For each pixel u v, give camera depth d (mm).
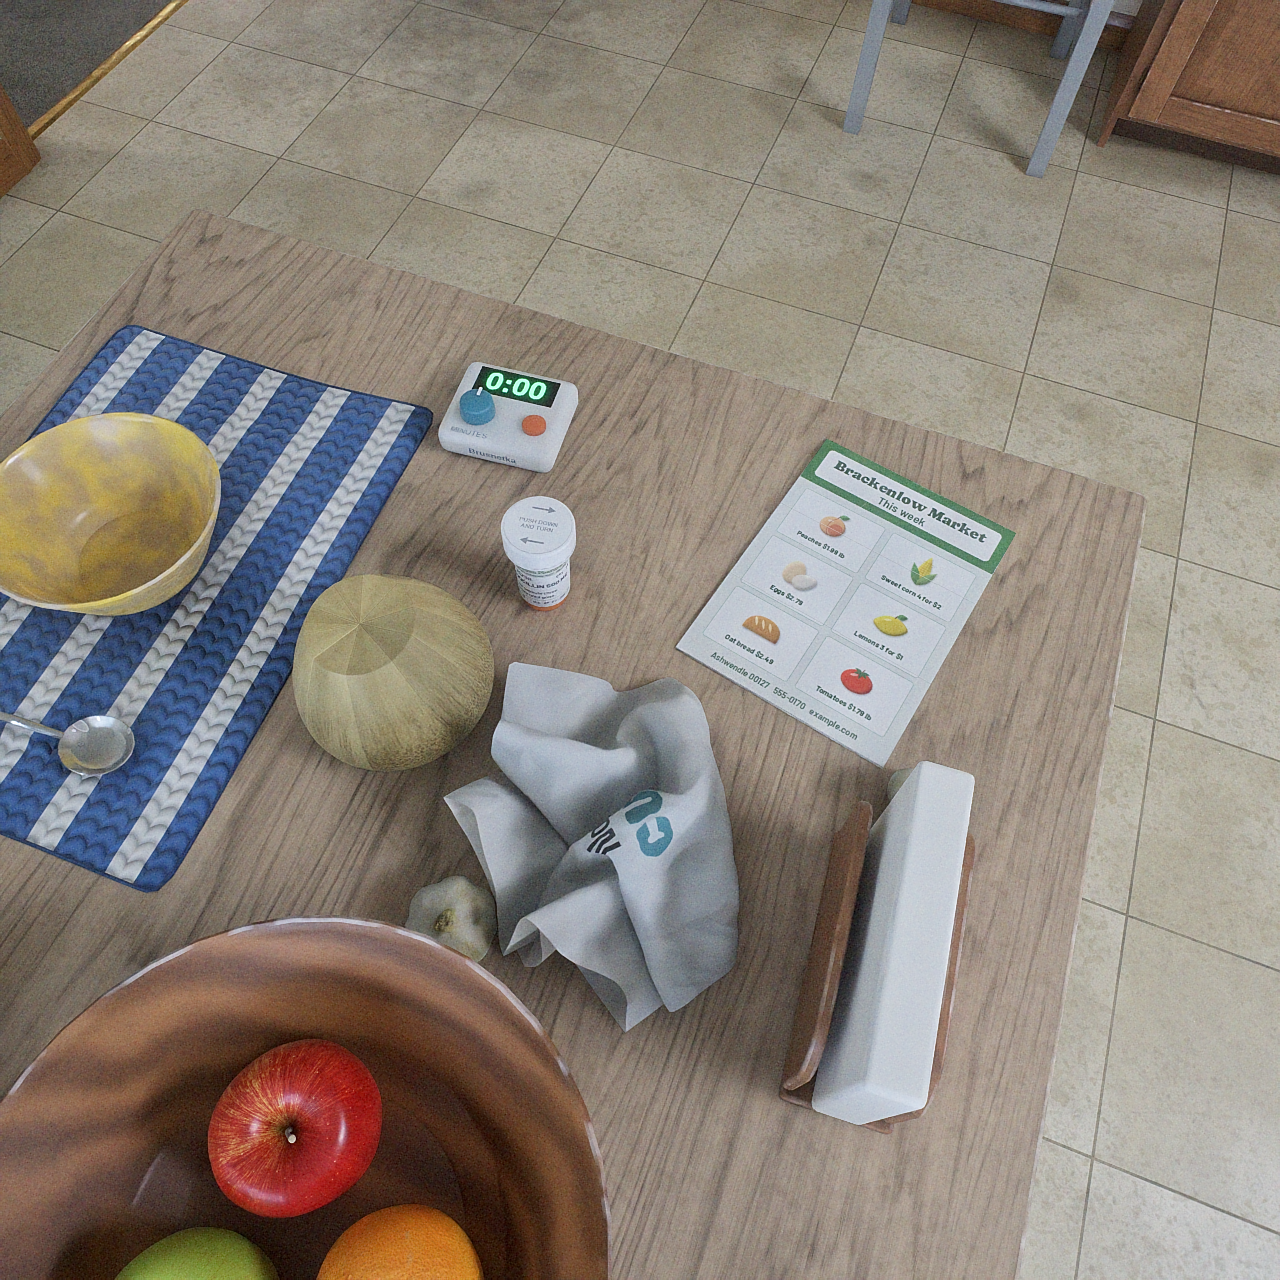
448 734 576
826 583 673
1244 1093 1221
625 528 694
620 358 772
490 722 620
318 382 749
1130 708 1473
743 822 593
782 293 1879
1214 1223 1152
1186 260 1955
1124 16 2238
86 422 644
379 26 2264
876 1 1893
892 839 489
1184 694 1487
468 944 528
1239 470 1700
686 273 1898
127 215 1934
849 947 525
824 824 594
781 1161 506
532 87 2169
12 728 607
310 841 580
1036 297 1893
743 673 638
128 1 2285
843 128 2116
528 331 783
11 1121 435
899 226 1980
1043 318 1866
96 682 623
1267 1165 1183
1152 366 1813
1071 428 1736
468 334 780
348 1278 416
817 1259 486
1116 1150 1187
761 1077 525
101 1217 463
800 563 680
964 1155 510
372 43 2231
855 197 2020
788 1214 495
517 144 2072
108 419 647
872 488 713
